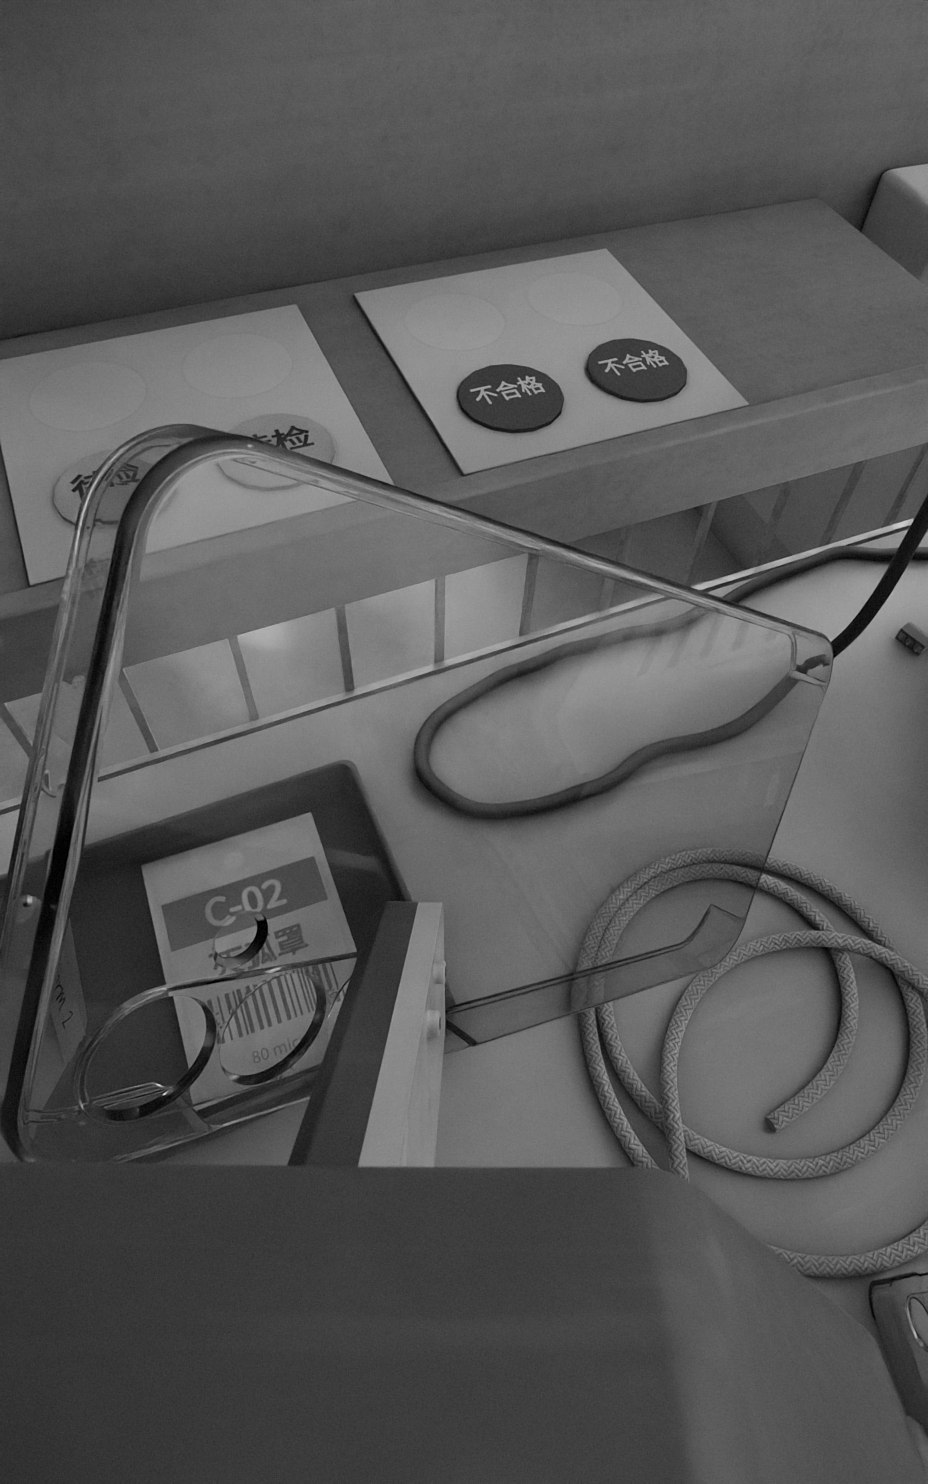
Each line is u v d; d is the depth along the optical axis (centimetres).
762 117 25.8
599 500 20.0
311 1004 33.9
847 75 25.8
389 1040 8.4
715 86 24.4
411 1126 7.7
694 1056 34.3
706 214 27.5
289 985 34.3
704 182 26.6
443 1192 5.1
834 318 24.7
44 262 20.9
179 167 20.6
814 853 39.5
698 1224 5.1
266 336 22.3
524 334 23.0
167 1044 32.9
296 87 20.3
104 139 19.5
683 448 19.9
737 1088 33.7
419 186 23.2
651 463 19.8
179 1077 32.3
